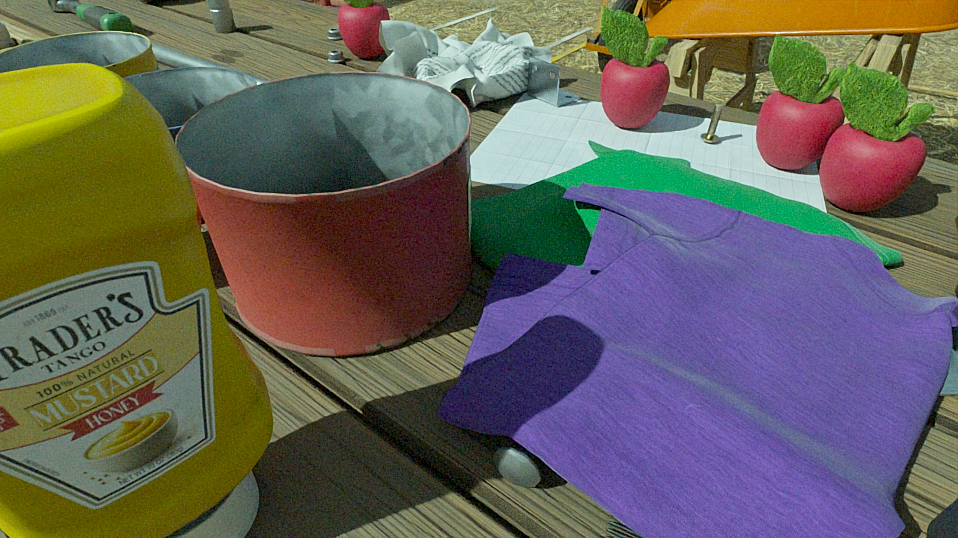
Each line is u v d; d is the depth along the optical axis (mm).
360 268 212
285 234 198
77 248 100
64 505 128
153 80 349
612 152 357
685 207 315
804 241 296
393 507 190
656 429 188
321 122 292
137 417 129
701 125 437
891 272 294
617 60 406
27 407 111
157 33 612
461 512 188
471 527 184
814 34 1529
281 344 241
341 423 216
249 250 208
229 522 170
